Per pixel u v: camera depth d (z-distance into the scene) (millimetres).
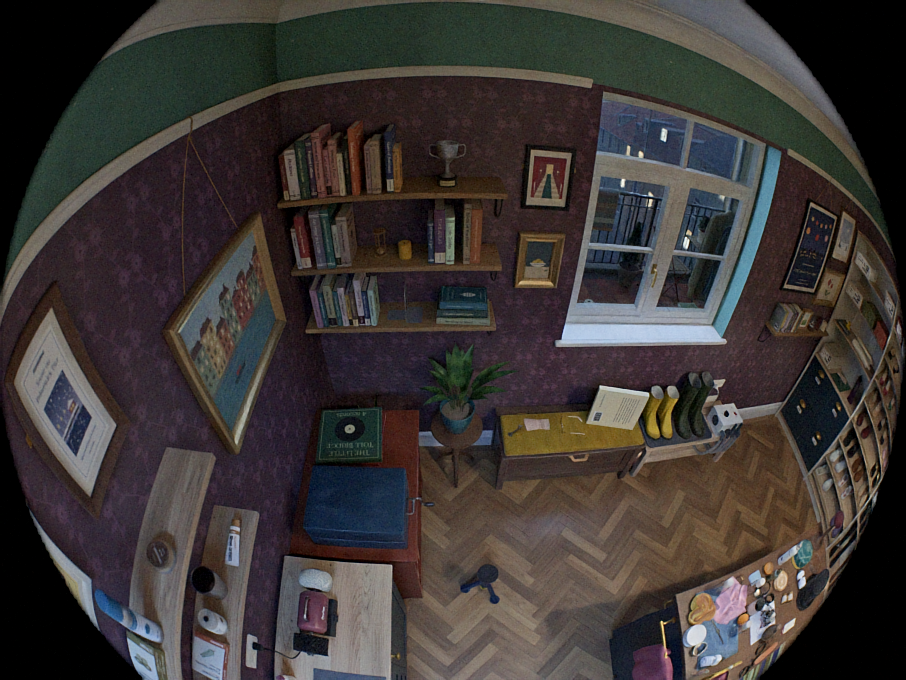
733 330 2273
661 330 2364
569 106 1427
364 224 1785
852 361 2034
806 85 689
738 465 2625
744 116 1325
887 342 1265
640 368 2469
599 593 2024
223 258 1038
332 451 1861
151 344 743
